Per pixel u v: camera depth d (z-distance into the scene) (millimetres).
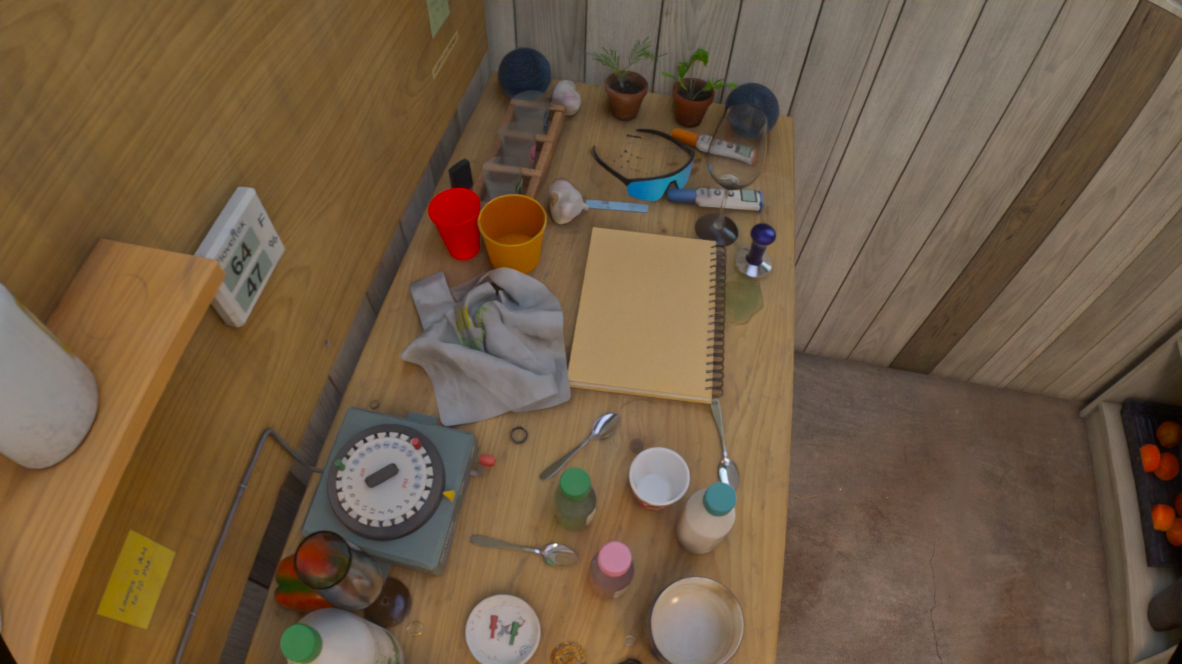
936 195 1313
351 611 679
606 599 701
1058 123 1083
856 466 1719
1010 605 1490
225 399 572
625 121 1147
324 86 649
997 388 1864
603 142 1114
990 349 1716
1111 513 1569
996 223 1334
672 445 808
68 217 354
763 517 758
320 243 712
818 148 1287
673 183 1063
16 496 282
